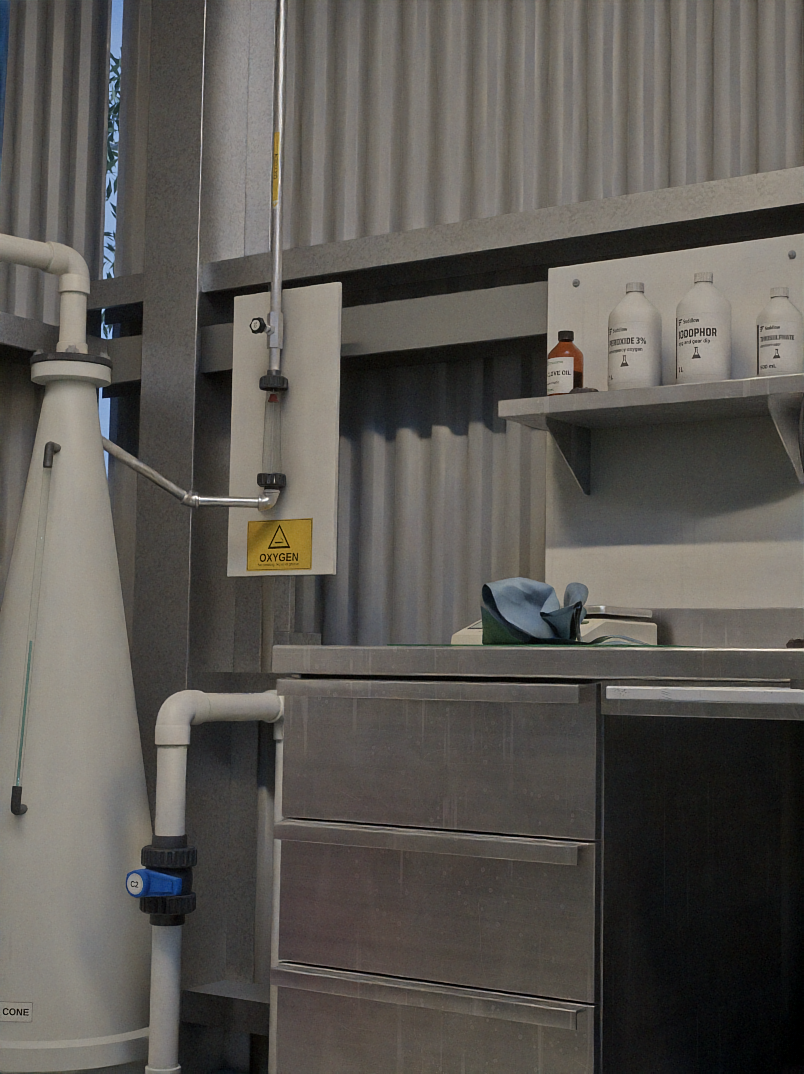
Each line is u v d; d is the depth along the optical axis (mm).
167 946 2616
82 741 2816
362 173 3488
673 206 2888
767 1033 2504
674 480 2831
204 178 3497
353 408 3450
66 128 3746
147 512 3381
